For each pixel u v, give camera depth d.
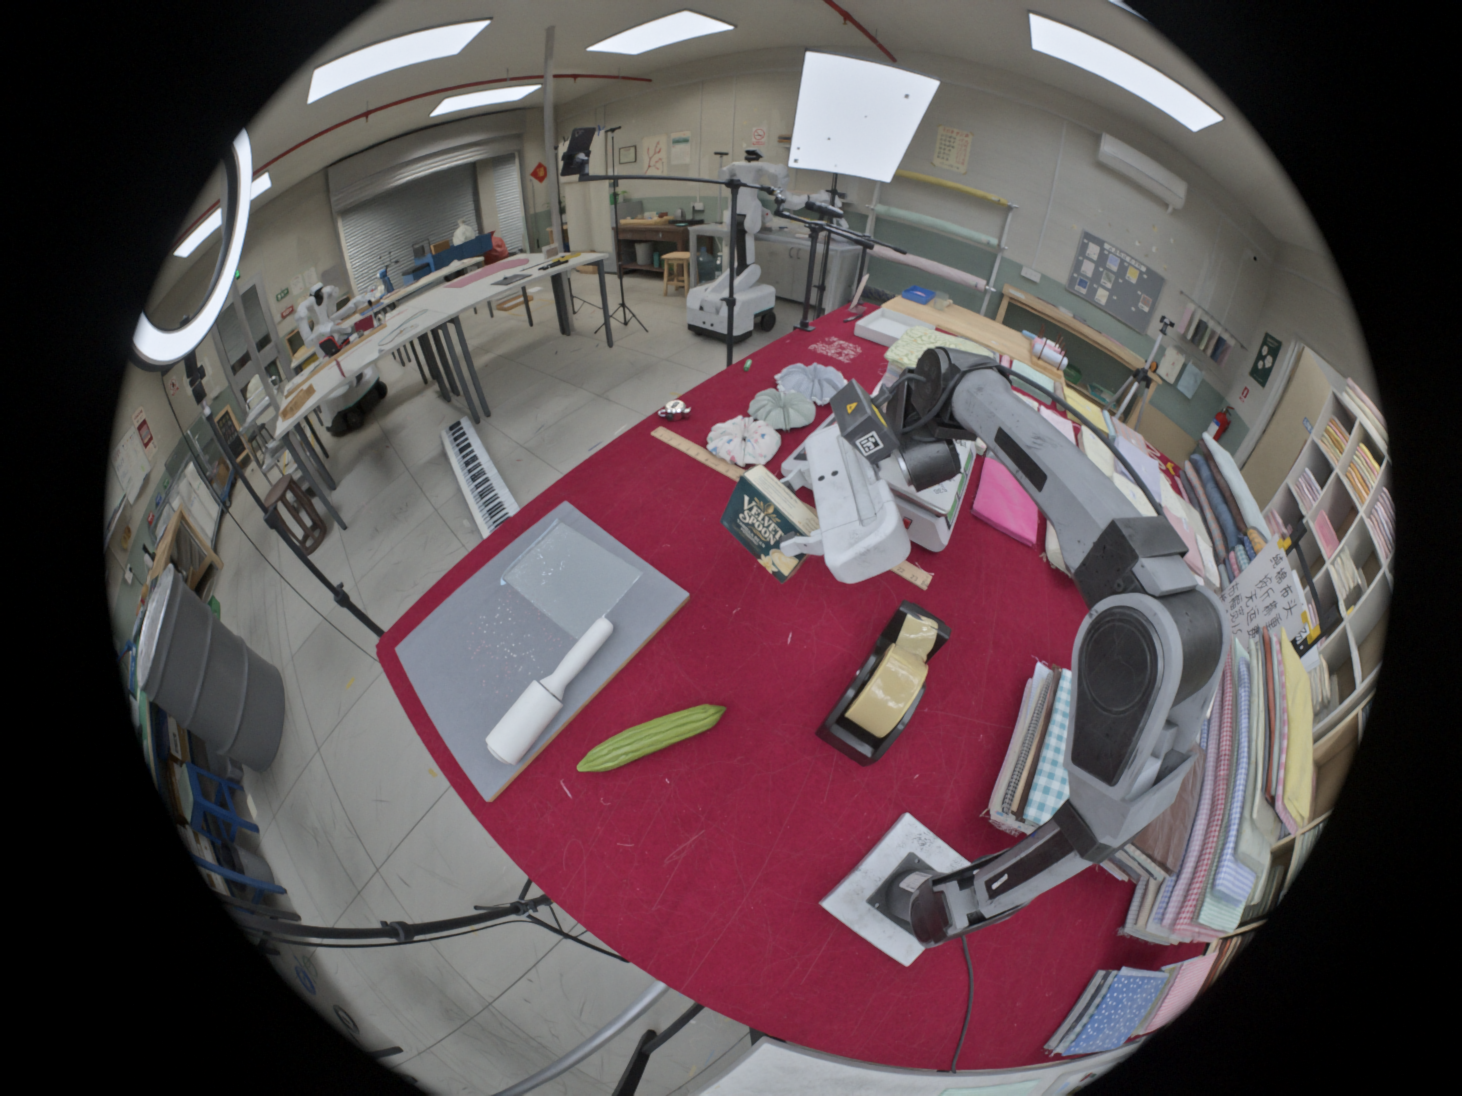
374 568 1.385
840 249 2.331
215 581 1.024
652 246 4.033
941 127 1.847
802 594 0.580
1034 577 0.615
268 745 0.616
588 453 1.946
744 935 0.282
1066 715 0.358
